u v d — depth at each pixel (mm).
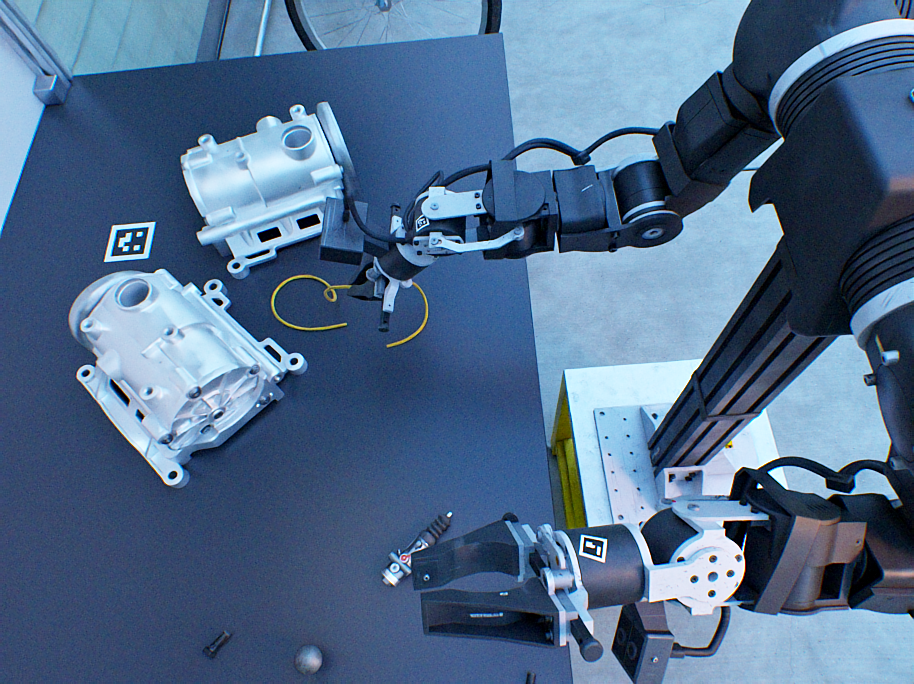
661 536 465
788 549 448
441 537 806
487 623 416
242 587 798
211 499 851
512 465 839
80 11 1503
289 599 787
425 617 410
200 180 932
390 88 1164
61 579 818
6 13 1096
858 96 378
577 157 667
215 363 800
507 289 959
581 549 441
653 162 665
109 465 883
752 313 601
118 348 824
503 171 649
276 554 813
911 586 466
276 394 892
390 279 751
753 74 498
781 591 458
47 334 986
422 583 464
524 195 650
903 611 489
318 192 975
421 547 783
